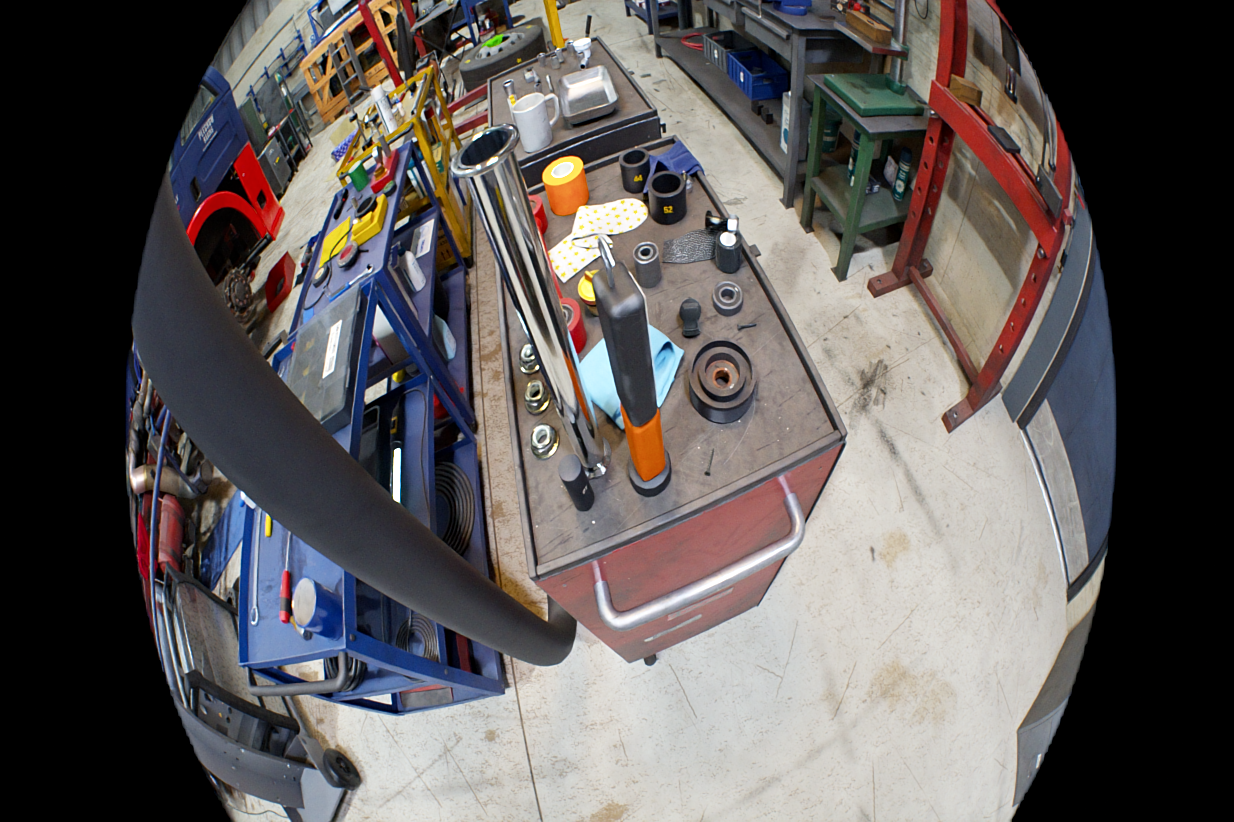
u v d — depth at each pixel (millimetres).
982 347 1519
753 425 516
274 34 4010
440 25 4639
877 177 1776
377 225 1242
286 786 980
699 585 523
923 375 1571
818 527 1409
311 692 566
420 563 491
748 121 2295
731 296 607
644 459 442
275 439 272
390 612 1018
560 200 738
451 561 572
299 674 1439
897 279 1758
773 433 507
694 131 2629
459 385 1759
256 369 251
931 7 985
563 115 885
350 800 1168
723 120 2657
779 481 501
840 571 1325
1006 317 1286
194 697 600
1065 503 981
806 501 605
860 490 1430
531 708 1311
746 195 2239
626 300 290
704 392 526
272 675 700
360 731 1313
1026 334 1159
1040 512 1139
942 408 1486
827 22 1420
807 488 562
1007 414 1384
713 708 1223
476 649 1297
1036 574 1039
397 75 2695
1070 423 922
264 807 1058
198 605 945
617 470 523
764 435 508
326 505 338
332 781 1067
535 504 522
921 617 1175
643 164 718
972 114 881
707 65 2765
